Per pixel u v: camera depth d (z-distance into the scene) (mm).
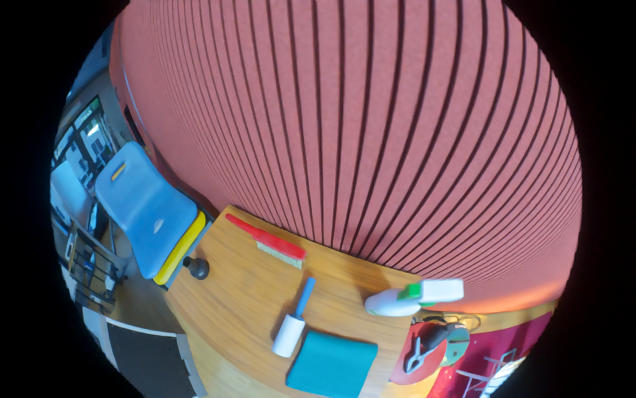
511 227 131
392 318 293
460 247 228
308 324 304
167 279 407
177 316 791
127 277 855
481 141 107
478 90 76
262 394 452
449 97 103
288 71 152
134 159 447
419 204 220
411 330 412
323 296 353
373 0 65
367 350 233
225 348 238
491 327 457
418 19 61
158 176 586
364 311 317
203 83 203
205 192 687
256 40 128
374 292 348
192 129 329
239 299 341
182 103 266
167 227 476
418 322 452
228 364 605
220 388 404
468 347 448
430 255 290
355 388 166
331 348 245
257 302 340
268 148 266
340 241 409
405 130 150
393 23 75
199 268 361
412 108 130
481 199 147
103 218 1192
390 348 238
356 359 223
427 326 404
